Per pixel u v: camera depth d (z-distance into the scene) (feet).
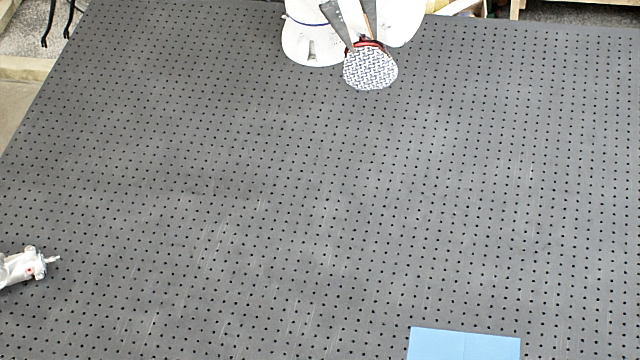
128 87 8.268
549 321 6.417
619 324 6.359
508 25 8.411
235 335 6.544
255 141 7.730
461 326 6.447
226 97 8.088
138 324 6.667
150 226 7.234
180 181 7.508
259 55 8.402
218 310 6.689
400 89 7.982
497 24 8.431
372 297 6.656
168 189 7.463
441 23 8.485
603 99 7.718
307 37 8.118
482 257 6.802
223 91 8.139
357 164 7.474
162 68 8.393
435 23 8.493
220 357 6.441
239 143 7.725
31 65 11.973
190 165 7.611
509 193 7.162
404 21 7.548
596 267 6.669
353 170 7.437
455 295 6.612
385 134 7.660
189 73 8.322
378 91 7.987
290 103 7.978
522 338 6.349
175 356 6.474
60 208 7.425
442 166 7.390
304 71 8.221
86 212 7.377
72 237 7.226
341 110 7.876
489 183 7.241
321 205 7.233
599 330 6.342
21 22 12.796
